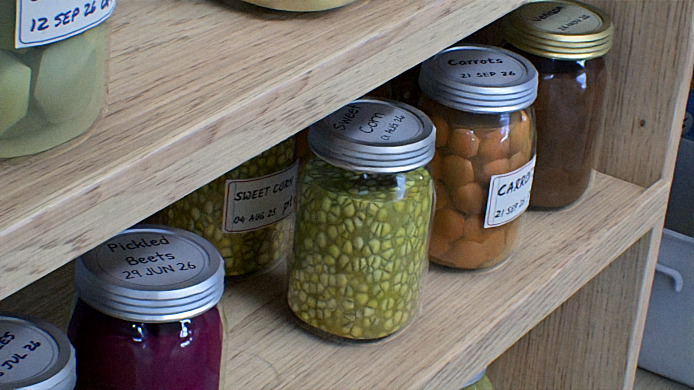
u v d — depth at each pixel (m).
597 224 1.366
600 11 1.360
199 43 0.960
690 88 1.793
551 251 1.324
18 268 0.771
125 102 0.893
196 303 0.982
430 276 1.278
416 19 0.993
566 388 1.519
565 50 1.317
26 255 0.773
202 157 0.861
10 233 0.759
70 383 0.910
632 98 1.407
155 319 0.974
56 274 1.235
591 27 1.336
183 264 0.999
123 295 0.970
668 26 1.374
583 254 1.306
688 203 1.713
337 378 1.160
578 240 1.342
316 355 1.181
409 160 1.147
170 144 0.837
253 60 0.948
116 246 1.009
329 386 1.152
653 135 1.408
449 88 1.232
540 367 1.525
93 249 1.003
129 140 0.860
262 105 0.890
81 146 0.850
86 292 0.983
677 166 1.708
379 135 1.154
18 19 0.789
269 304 1.227
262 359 1.171
